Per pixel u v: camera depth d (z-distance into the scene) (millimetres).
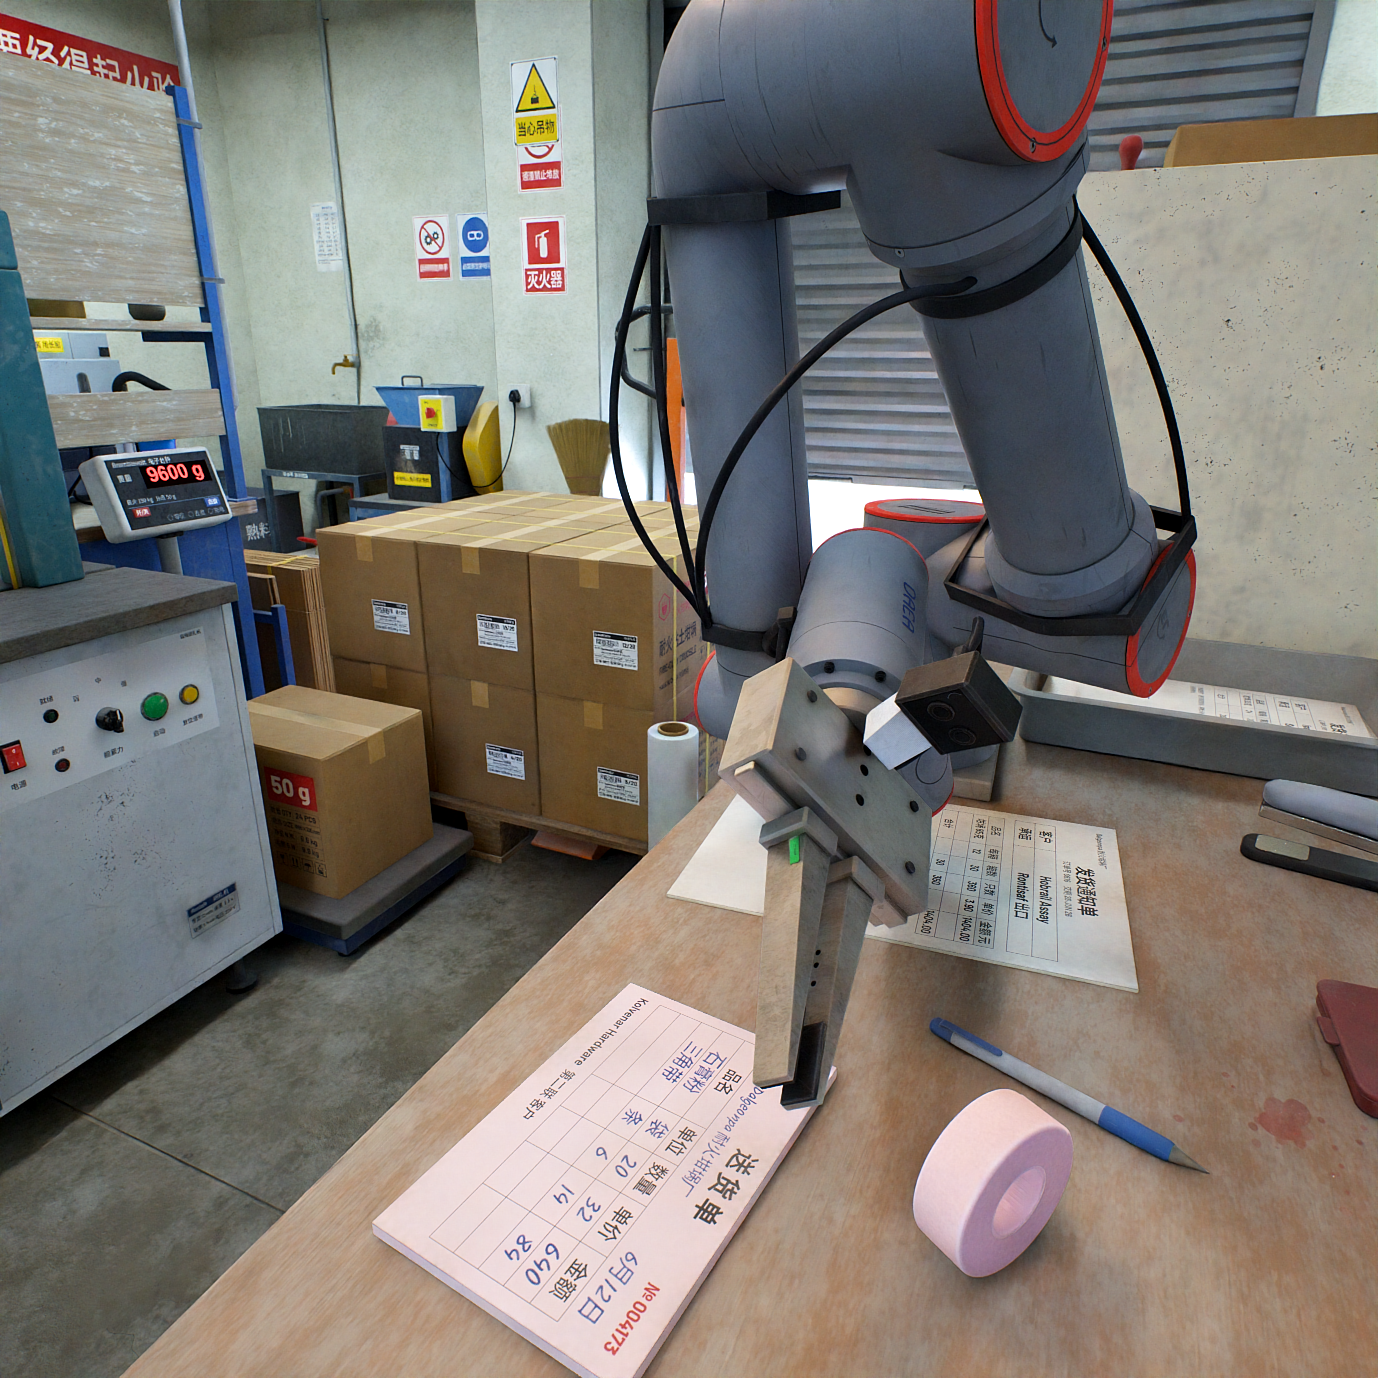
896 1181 426
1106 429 571
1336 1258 391
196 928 1563
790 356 575
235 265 4699
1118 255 1029
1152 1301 373
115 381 2843
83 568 1602
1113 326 1051
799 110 441
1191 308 1016
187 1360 348
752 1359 350
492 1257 381
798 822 418
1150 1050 507
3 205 1672
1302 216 953
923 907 460
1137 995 551
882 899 438
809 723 450
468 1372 345
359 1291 374
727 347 559
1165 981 563
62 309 1856
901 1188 422
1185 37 2892
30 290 1732
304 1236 397
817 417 3674
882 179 446
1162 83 2942
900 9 386
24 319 1387
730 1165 425
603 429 3563
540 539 2038
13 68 1655
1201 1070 493
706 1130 444
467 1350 353
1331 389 986
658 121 512
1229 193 972
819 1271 384
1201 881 671
